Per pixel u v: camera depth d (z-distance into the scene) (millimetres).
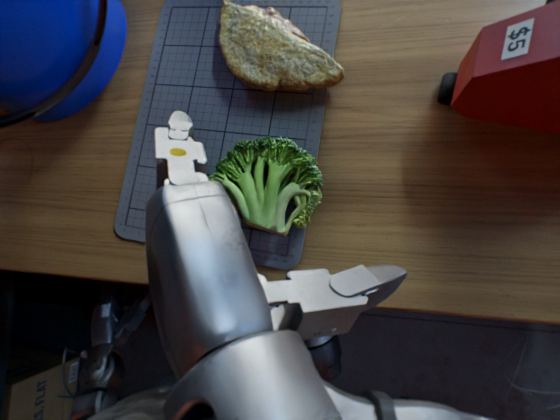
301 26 341
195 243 123
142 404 290
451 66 306
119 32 381
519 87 230
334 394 105
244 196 284
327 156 322
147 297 595
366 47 327
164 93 367
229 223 135
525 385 1040
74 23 319
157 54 376
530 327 1057
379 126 314
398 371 1128
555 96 229
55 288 1350
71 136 394
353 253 305
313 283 155
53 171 393
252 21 324
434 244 291
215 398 93
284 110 333
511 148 286
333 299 150
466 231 286
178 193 139
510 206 281
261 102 340
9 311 942
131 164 365
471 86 246
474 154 292
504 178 285
